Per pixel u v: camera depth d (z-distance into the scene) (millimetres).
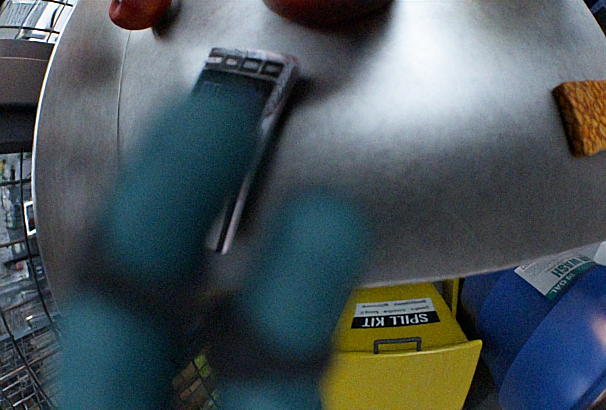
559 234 79
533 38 60
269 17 106
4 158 2416
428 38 85
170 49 130
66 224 110
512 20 63
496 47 73
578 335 170
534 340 281
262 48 111
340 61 101
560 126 69
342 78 103
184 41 125
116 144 159
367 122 104
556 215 78
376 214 110
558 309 259
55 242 99
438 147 96
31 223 3654
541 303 319
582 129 53
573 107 54
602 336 110
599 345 106
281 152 118
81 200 125
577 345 159
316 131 111
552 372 183
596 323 140
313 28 101
